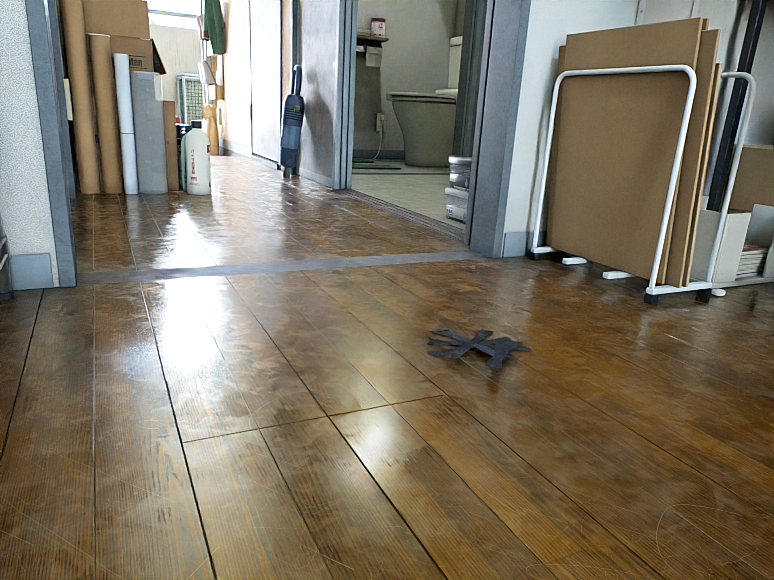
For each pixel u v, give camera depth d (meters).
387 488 0.516
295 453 0.560
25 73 0.896
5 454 0.533
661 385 0.755
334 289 1.076
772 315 1.074
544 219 1.429
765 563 0.453
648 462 0.579
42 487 0.492
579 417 0.660
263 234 1.501
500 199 1.343
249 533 0.452
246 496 0.494
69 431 0.575
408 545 0.449
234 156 3.664
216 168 2.939
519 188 1.368
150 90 2.029
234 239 1.427
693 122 1.017
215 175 2.655
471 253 1.425
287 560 0.427
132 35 1.957
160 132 2.085
